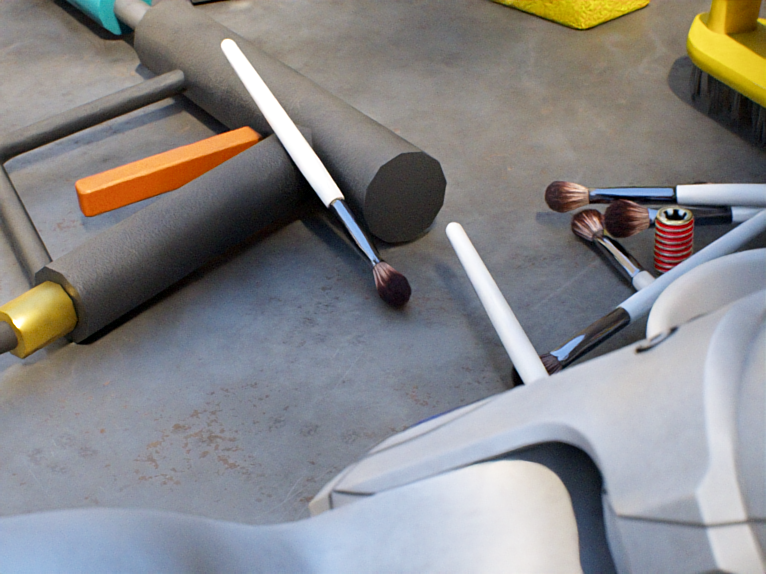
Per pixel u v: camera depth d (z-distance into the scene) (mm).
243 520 531
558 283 649
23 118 822
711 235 676
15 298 613
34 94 849
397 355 611
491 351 609
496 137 769
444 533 257
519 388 272
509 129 776
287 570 255
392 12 919
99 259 622
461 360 605
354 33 894
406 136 775
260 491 544
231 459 560
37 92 851
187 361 616
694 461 225
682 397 230
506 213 703
